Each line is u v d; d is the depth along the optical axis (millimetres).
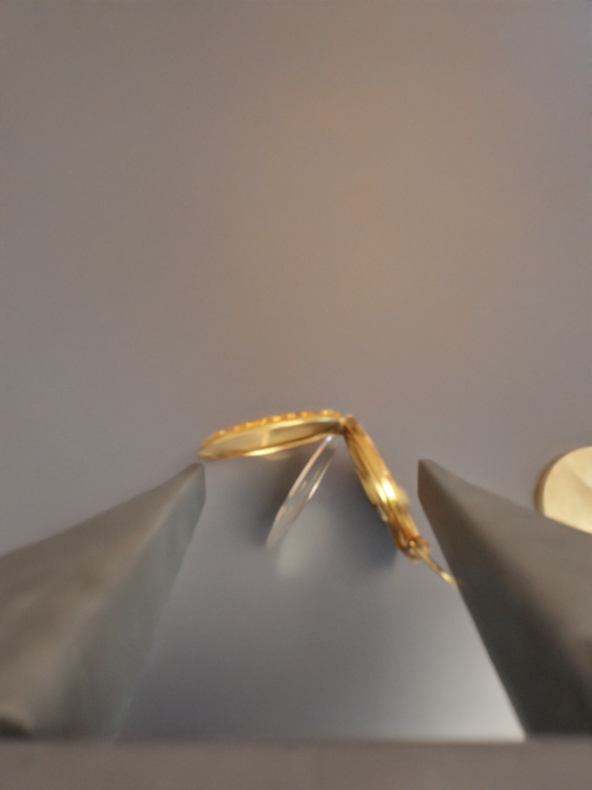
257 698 150
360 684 153
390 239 233
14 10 312
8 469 181
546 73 292
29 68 286
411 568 168
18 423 189
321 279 222
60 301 214
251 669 154
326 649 157
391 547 171
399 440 188
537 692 73
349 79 287
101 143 259
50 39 299
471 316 214
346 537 172
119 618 84
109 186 245
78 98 275
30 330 207
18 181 246
